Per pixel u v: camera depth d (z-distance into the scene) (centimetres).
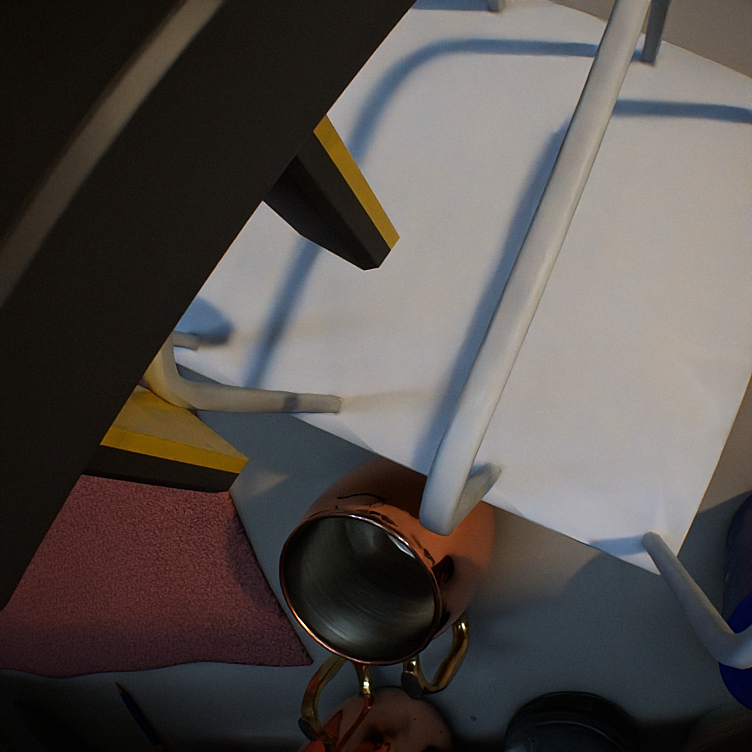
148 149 6.4
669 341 23.2
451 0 25.2
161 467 11.5
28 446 7.0
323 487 46.6
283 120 7.5
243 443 48.3
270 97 7.2
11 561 7.6
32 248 6.0
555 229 11.0
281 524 48.7
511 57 24.7
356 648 37.3
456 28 25.2
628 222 23.6
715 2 30.0
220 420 48.7
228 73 6.6
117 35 5.7
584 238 24.0
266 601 50.5
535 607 42.5
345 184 11.4
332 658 45.0
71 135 5.9
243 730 56.3
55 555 60.0
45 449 7.2
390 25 8.0
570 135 11.0
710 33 30.6
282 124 7.6
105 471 10.2
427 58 25.4
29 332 6.4
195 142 6.8
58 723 69.3
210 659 54.6
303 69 7.3
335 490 36.8
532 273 11.0
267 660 52.1
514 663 44.1
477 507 37.9
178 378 14.0
